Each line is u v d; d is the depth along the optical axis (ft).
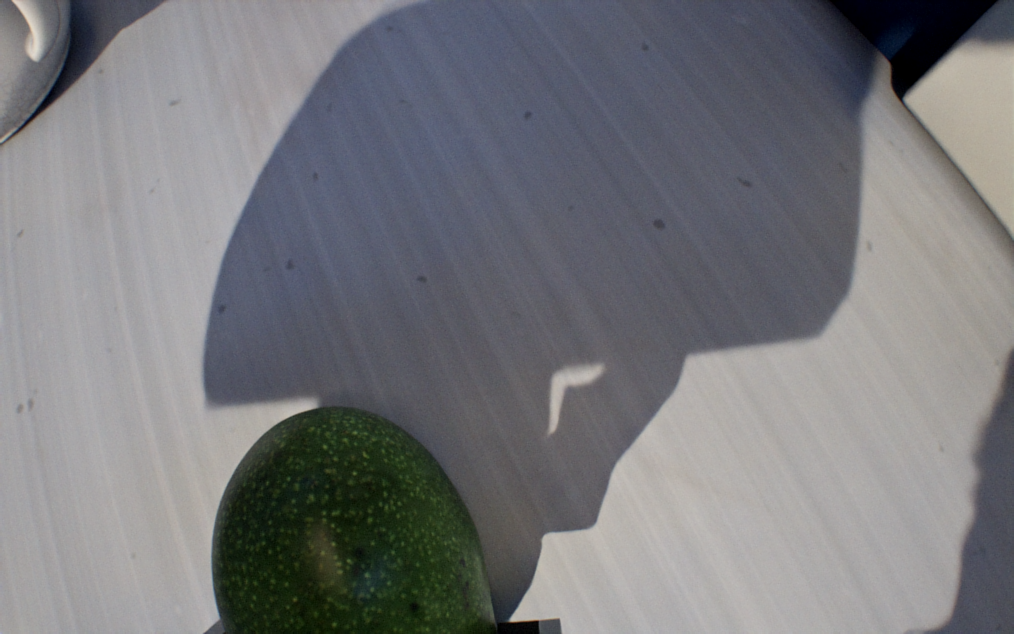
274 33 0.611
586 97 0.562
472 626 0.286
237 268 0.505
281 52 0.600
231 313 0.489
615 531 0.418
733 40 0.588
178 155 0.555
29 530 0.420
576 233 0.508
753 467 0.431
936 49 0.519
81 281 0.506
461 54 0.587
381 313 0.486
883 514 0.413
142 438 0.450
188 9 0.637
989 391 0.444
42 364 0.476
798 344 0.466
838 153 0.533
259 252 0.510
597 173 0.530
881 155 0.532
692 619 0.393
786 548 0.408
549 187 0.525
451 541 0.292
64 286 0.505
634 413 0.450
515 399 0.457
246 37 0.612
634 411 0.451
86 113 0.585
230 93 0.581
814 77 0.569
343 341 0.478
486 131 0.550
